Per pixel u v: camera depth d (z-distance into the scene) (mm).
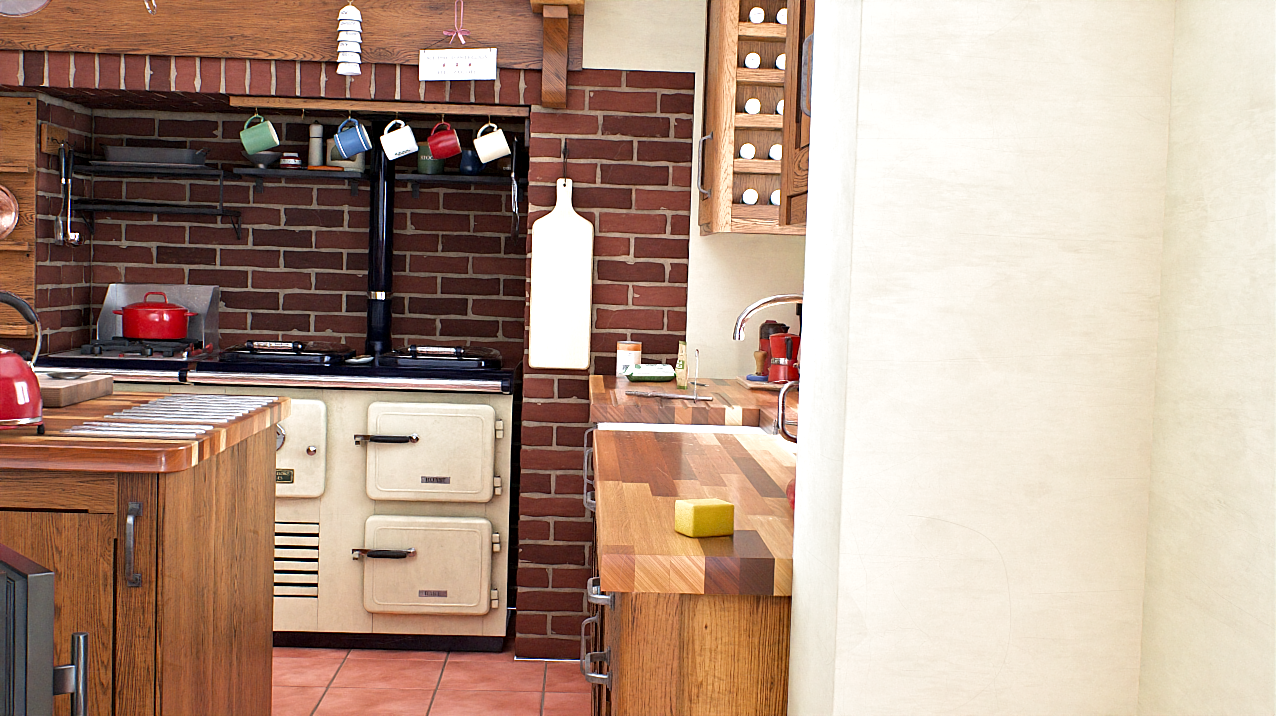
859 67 1451
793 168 2524
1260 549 1243
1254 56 1282
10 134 4707
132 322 4995
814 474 1645
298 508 4696
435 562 4664
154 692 2657
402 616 4729
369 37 4553
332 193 5273
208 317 5102
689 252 4640
